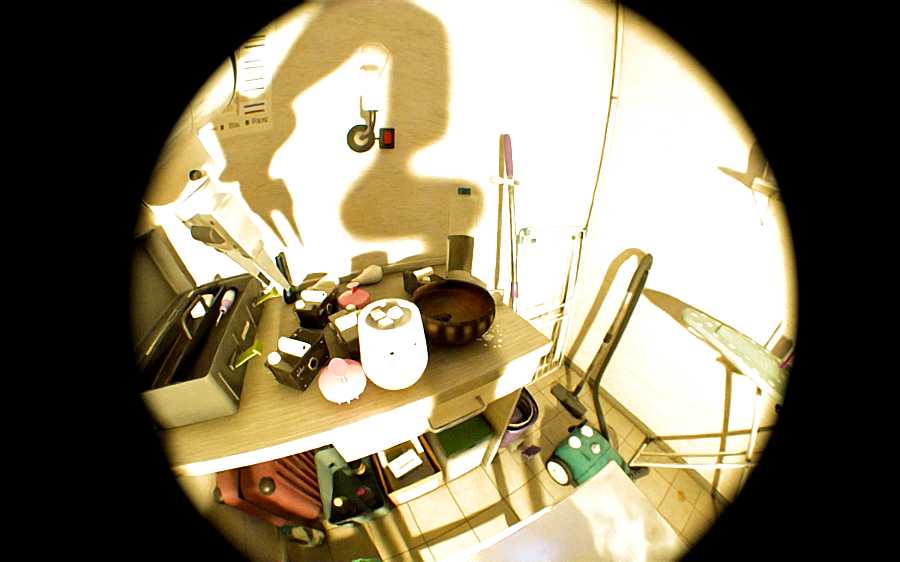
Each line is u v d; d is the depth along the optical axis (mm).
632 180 954
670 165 761
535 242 1077
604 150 1000
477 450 846
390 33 399
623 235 1089
